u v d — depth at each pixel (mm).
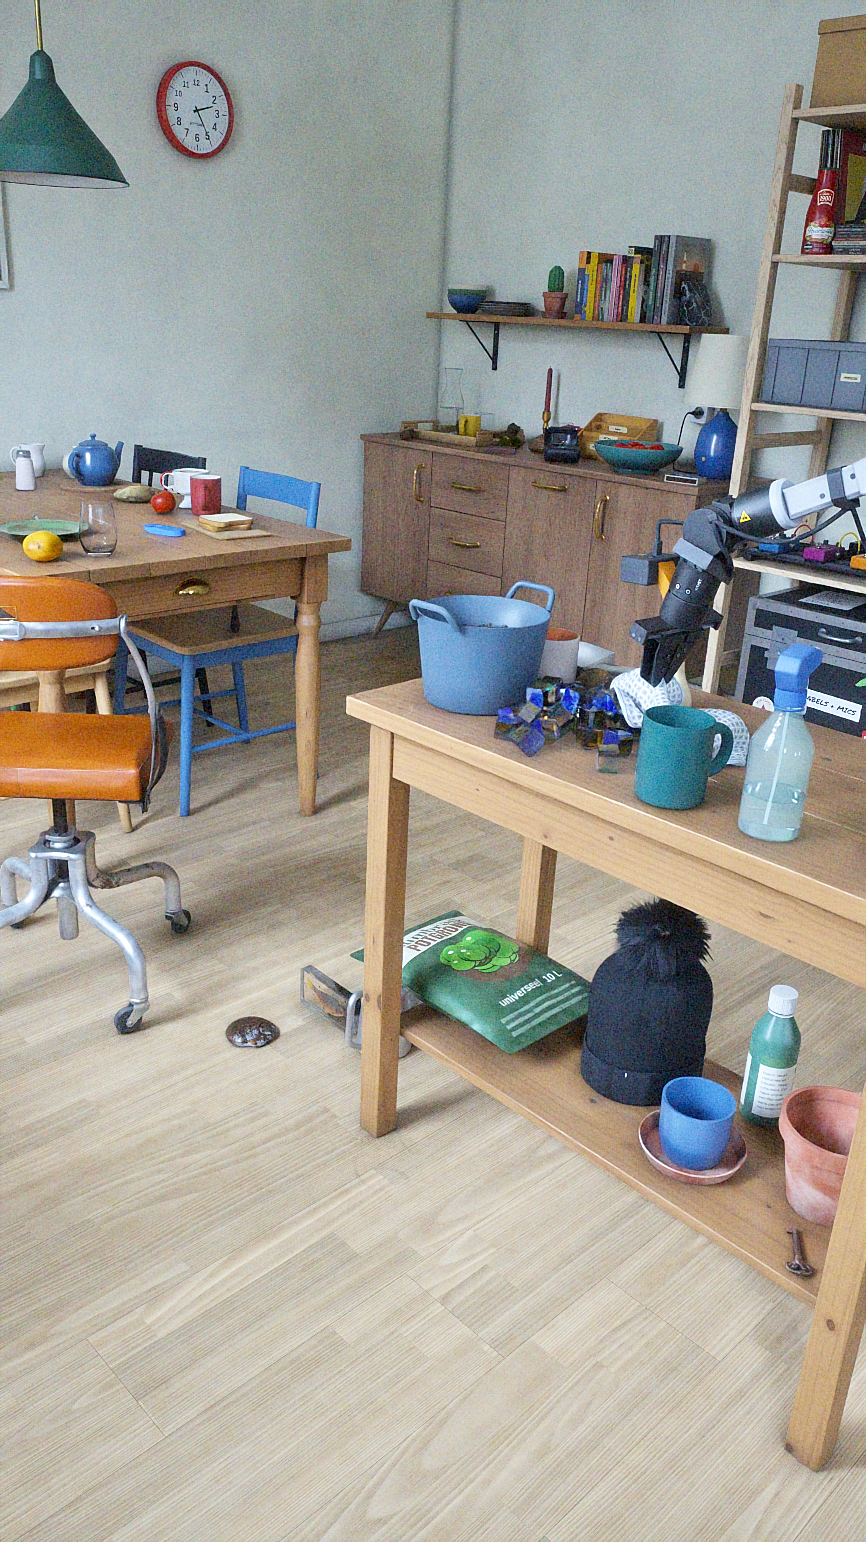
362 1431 1434
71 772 2016
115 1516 1320
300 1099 2026
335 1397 1477
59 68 3413
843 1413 1490
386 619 4785
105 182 2848
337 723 3848
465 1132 1965
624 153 3937
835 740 1601
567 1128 1677
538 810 1501
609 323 3862
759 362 3239
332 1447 1413
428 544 4411
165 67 3627
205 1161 1869
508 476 4045
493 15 4190
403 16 4161
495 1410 1471
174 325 3907
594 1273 1689
